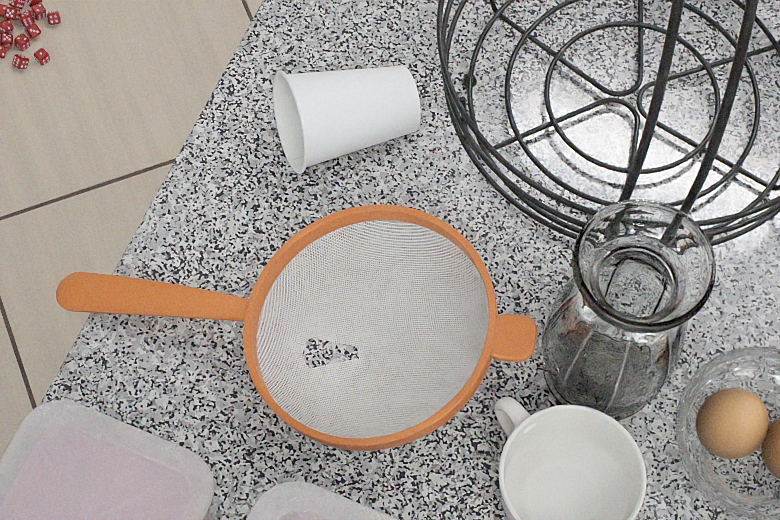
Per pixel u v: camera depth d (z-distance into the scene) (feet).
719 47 3.659
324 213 3.446
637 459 3.025
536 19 3.679
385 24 3.661
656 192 3.491
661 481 3.206
